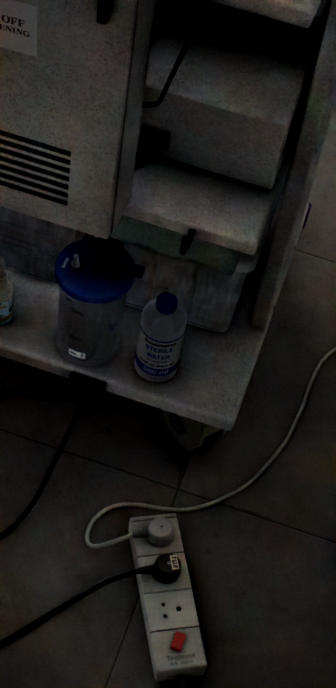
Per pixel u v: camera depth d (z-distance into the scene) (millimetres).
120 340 2077
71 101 1499
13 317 2083
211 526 2086
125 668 1912
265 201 1756
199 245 2027
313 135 1798
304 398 2268
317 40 1710
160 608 1932
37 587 1980
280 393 2277
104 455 2151
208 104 1684
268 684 1921
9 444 2143
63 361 2037
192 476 2144
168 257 2042
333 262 2499
